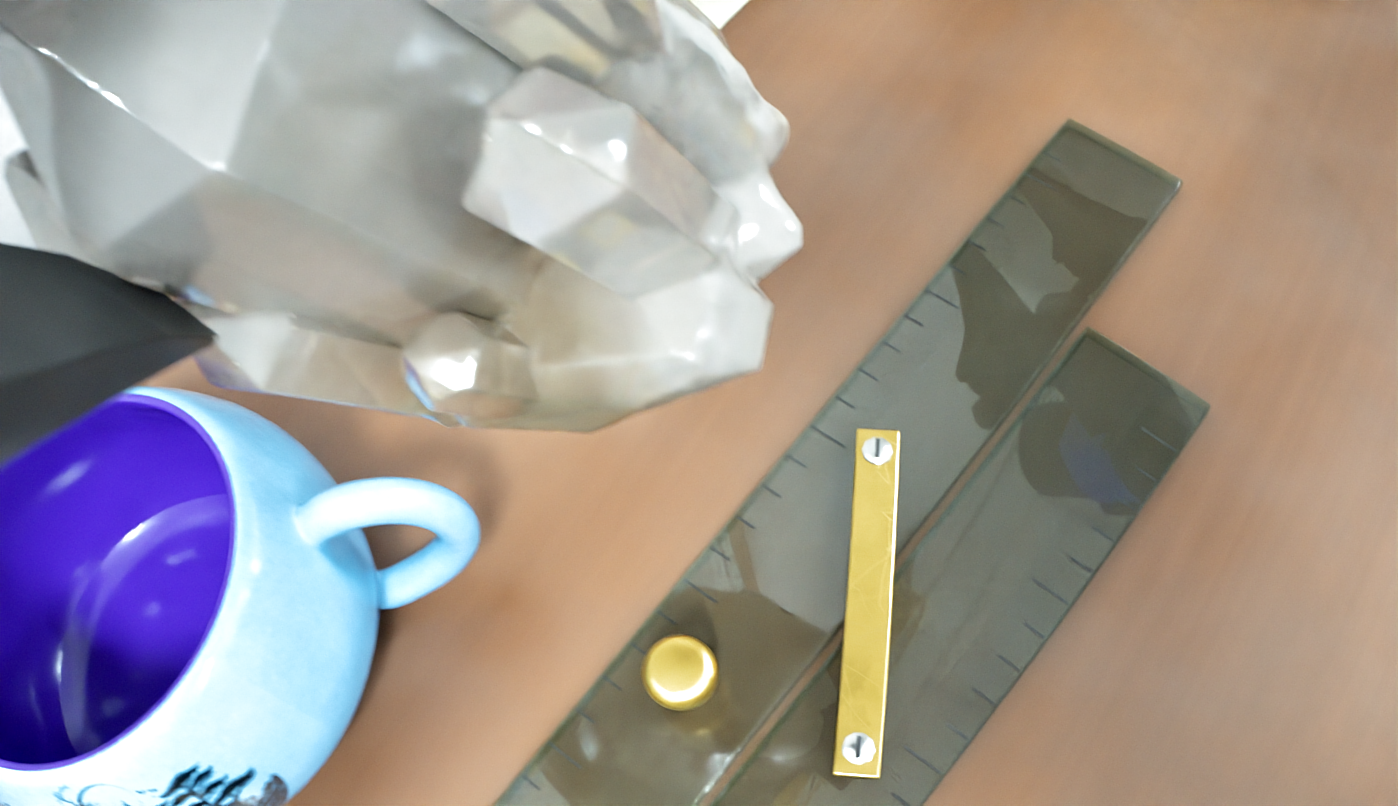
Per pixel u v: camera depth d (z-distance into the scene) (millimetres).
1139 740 231
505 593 270
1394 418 230
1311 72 251
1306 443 234
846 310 266
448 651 270
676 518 265
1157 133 257
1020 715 238
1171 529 238
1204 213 250
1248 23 258
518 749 262
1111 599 238
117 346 96
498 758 262
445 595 274
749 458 264
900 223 268
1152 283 250
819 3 288
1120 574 239
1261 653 228
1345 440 232
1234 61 257
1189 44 261
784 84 284
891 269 266
